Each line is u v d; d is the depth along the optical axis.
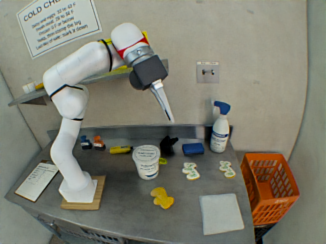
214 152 0.699
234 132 0.711
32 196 0.786
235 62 0.481
